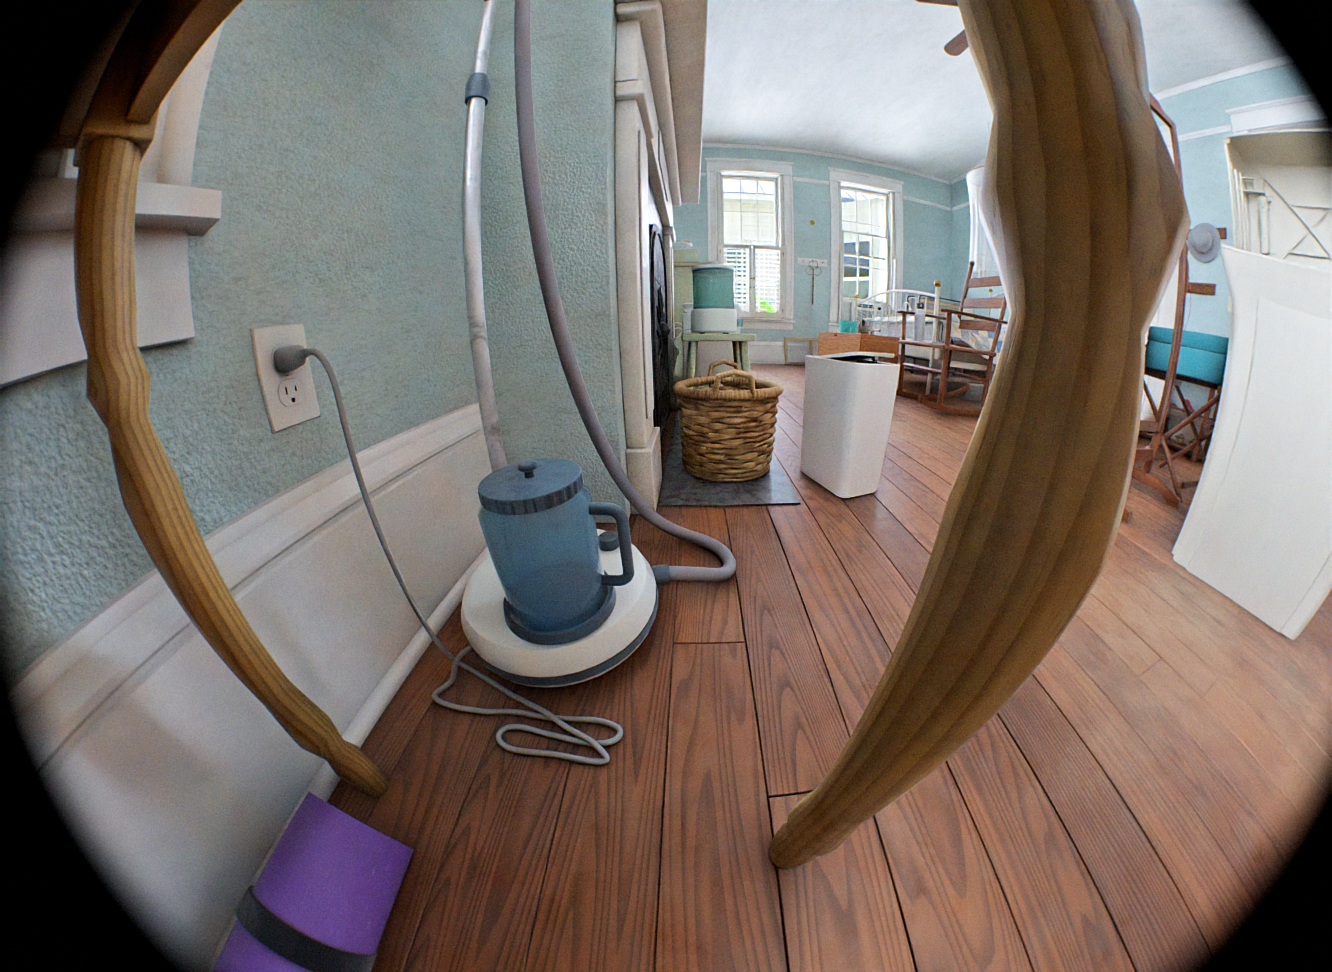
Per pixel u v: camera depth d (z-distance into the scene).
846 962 0.091
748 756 0.294
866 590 0.531
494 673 0.382
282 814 0.107
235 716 0.112
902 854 0.168
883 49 1.448
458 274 0.530
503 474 0.354
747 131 3.113
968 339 2.023
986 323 1.720
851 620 0.473
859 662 0.398
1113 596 0.371
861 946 0.101
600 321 0.610
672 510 0.823
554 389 0.658
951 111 1.951
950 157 2.788
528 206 0.365
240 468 0.179
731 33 1.555
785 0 1.160
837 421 0.817
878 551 0.632
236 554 0.161
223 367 0.153
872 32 1.299
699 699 0.368
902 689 0.079
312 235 0.223
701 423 0.911
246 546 0.173
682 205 3.793
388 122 0.266
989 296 3.203
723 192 3.806
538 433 0.691
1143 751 0.131
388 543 0.374
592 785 0.261
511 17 0.341
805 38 1.521
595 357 0.635
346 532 0.303
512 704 0.342
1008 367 0.053
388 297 0.372
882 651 0.409
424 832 0.174
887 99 2.086
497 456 0.465
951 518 0.068
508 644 0.342
